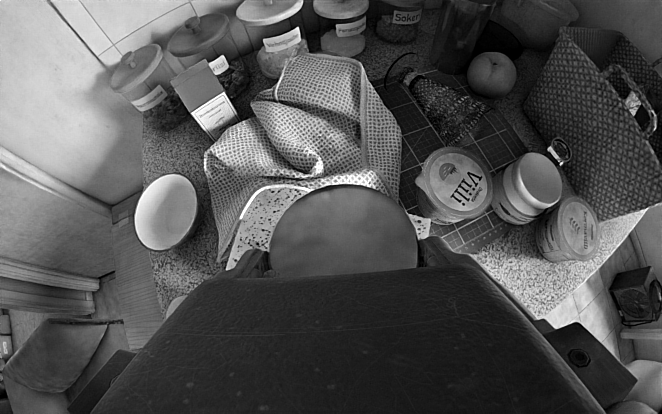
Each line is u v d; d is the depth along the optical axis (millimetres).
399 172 321
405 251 110
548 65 262
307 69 327
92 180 538
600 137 223
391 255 110
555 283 270
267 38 325
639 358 730
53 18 185
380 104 323
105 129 436
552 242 254
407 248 110
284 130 314
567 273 272
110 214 676
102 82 343
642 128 264
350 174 274
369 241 114
